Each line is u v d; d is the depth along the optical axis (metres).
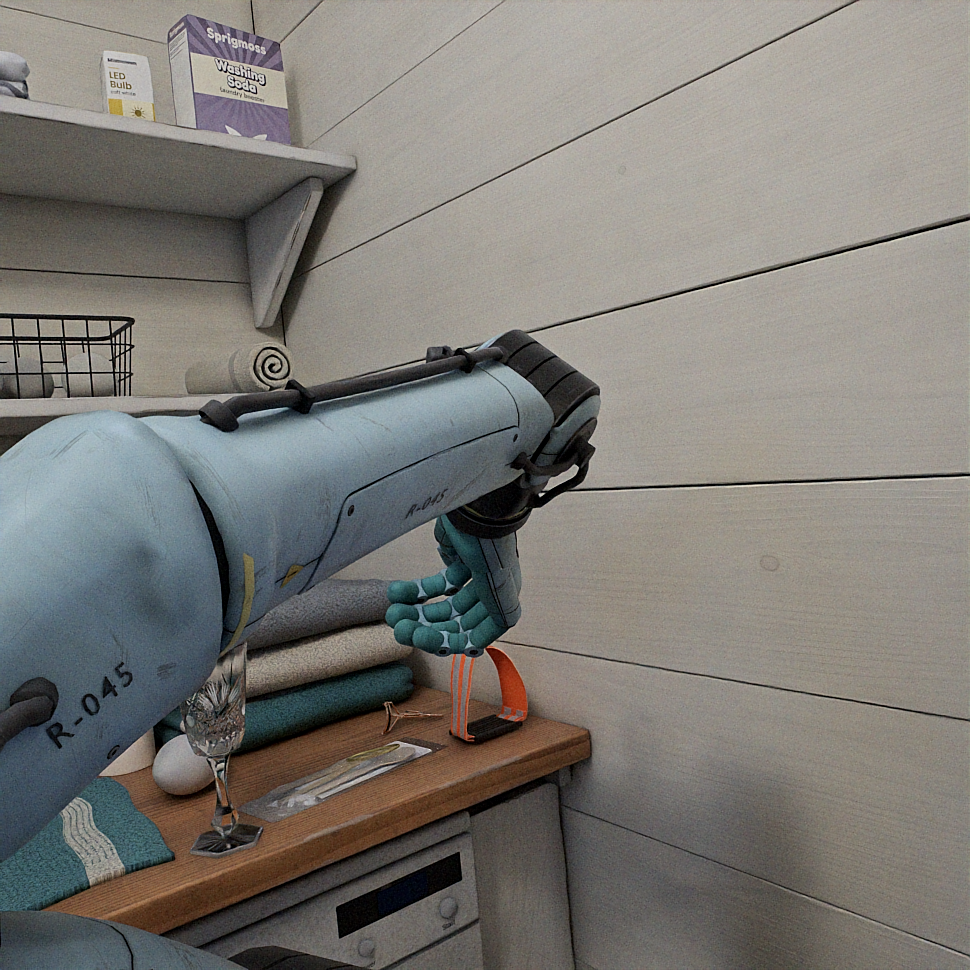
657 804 0.952
